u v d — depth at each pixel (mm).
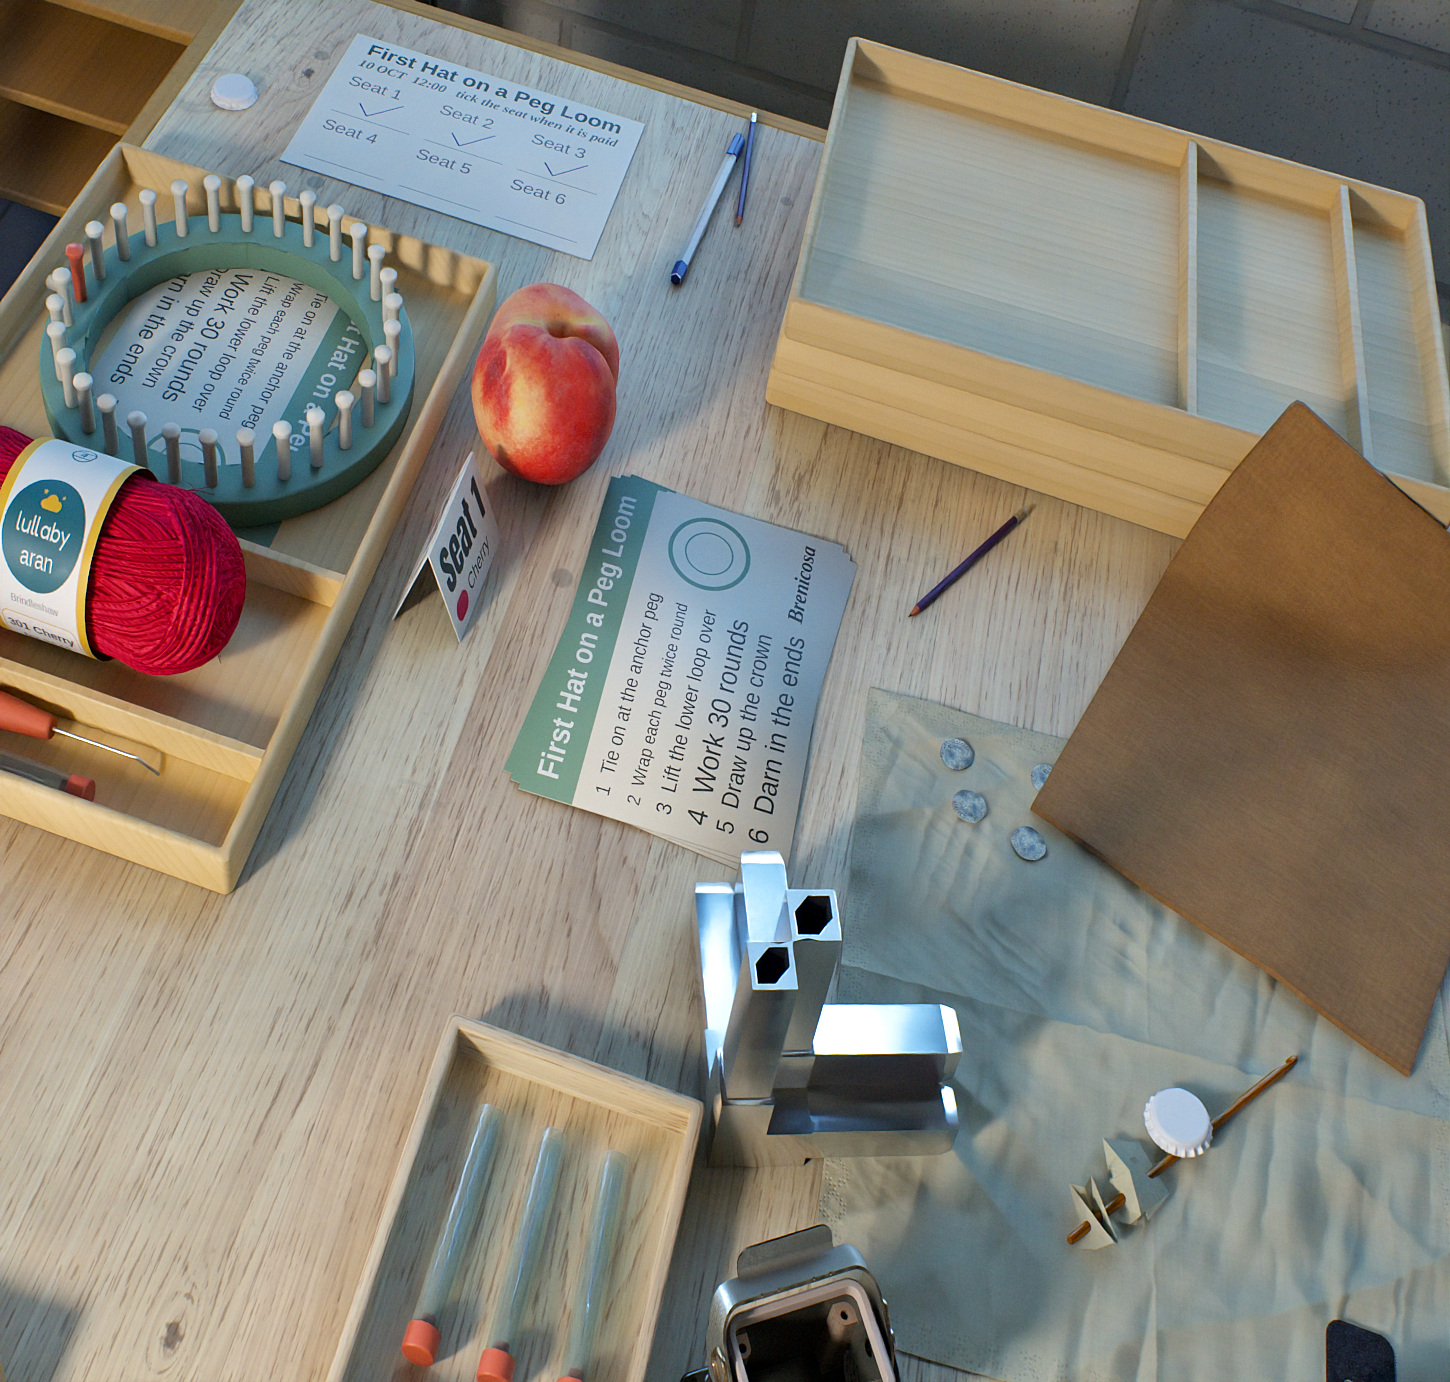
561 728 877
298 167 1116
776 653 927
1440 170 1755
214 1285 692
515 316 941
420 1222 715
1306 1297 753
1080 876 869
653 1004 794
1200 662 962
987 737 914
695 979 801
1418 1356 744
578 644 911
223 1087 742
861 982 814
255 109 1145
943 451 1031
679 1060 779
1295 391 1034
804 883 845
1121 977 837
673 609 935
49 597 810
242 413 973
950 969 826
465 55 1214
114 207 987
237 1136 730
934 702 924
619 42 1910
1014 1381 713
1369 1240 773
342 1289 699
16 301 978
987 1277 738
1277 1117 803
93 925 779
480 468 980
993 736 915
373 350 993
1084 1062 806
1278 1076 812
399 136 1148
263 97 1154
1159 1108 789
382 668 886
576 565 946
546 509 968
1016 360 1015
